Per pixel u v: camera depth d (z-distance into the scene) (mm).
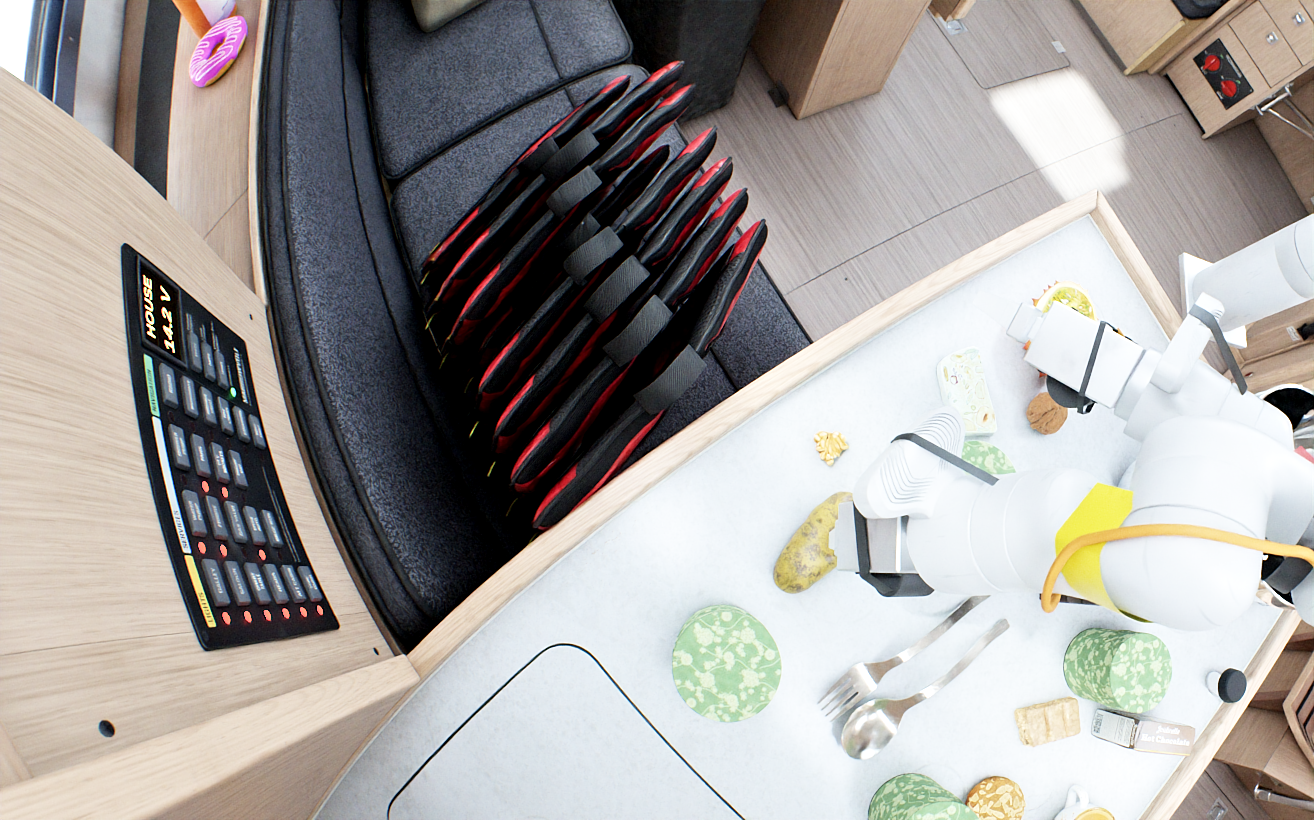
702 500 452
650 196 428
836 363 537
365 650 236
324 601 202
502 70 649
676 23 887
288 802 100
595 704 372
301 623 161
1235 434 288
